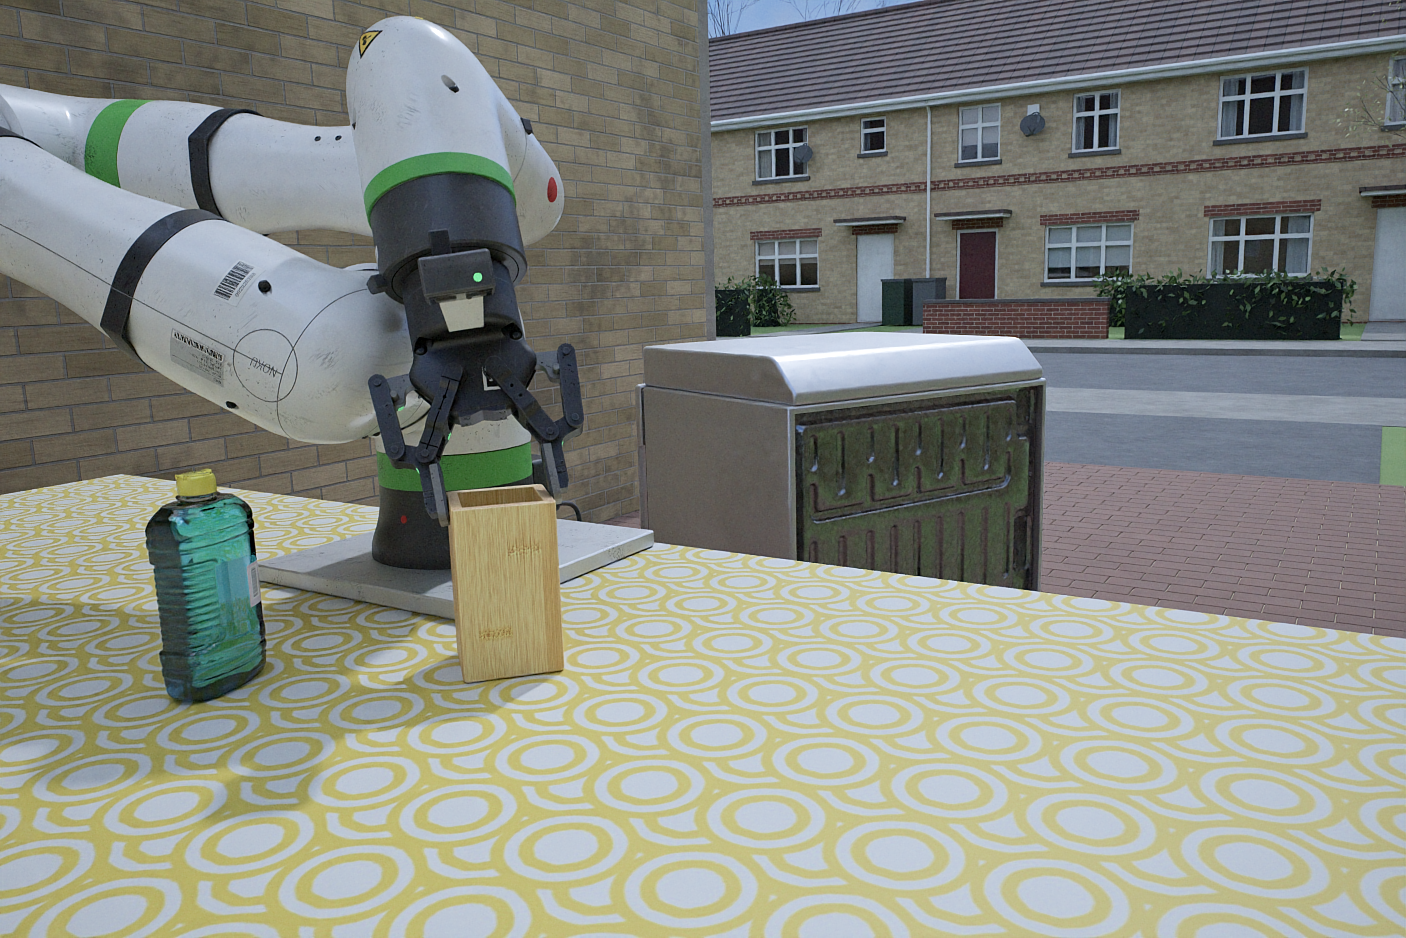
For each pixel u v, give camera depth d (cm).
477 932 40.7
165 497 130.2
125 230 71.8
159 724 61.3
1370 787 49.9
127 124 90.5
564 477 68.3
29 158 76.0
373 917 41.8
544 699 63.3
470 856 46.1
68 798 52.5
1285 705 59.4
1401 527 444.4
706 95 546.0
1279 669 64.7
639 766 54.2
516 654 66.6
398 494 88.4
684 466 233.8
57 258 72.8
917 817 48.3
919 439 220.9
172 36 308.1
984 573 237.6
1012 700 61.2
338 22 355.5
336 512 118.5
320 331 68.5
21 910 43.0
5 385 277.2
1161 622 73.9
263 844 47.6
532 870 44.9
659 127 513.4
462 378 68.6
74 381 291.7
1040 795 50.0
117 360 301.2
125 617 81.9
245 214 90.8
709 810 49.5
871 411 213.8
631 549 95.9
